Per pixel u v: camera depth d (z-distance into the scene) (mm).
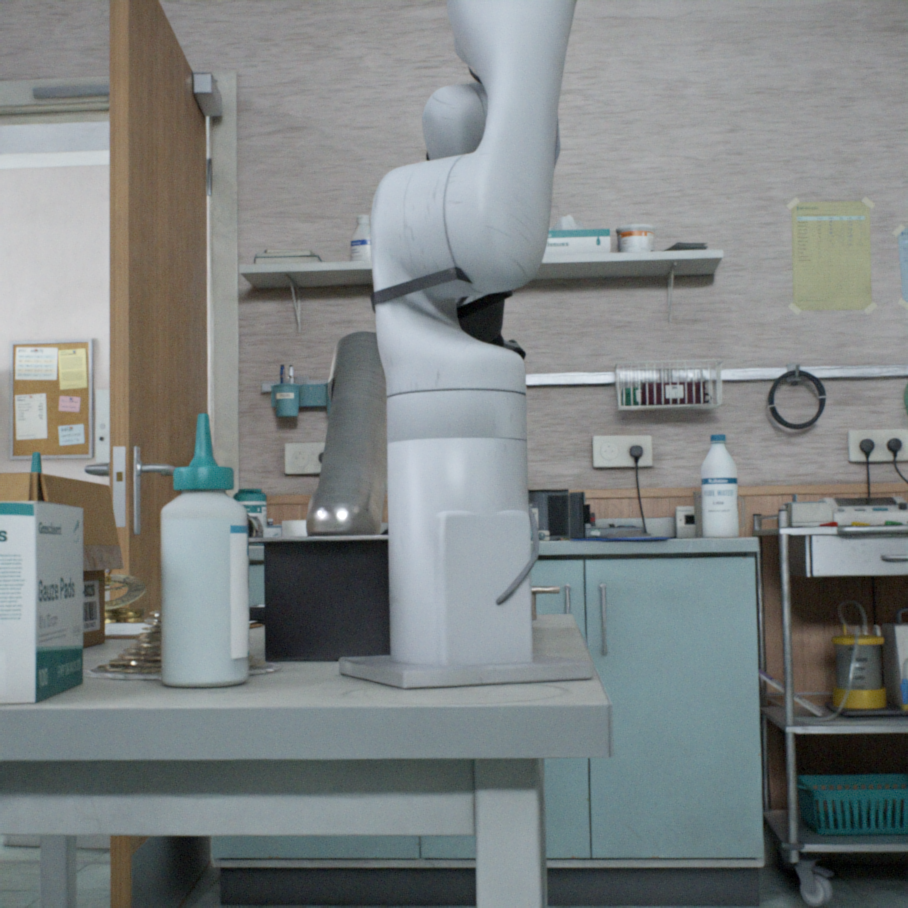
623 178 3954
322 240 4012
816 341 3880
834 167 3909
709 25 3965
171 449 3388
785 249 3904
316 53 4052
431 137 1296
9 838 4208
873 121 3908
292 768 819
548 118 962
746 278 3907
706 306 3911
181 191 3594
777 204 3914
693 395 3721
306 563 1093
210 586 891
